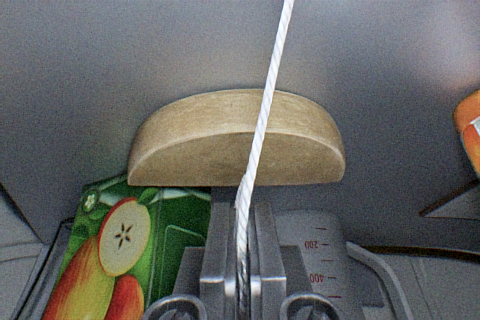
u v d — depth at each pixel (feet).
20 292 1.316
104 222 0.840
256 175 0.711
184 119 0.628
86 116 0.717
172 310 0.218
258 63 0.620
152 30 0.551
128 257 0.745
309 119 0.654
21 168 0.885
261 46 0.589
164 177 0.698
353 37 0.581
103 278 0.746
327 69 0.640
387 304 1.487
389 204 1.188
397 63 0.635
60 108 0.694
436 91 0.705
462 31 0.582
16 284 1.327
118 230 0.803
